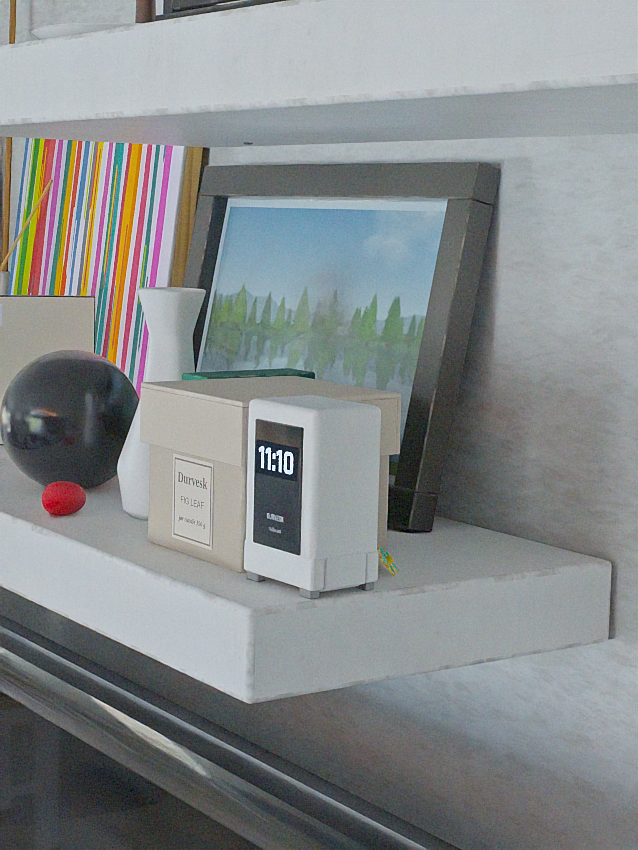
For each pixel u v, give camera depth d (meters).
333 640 0.870
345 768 1.230
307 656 0.862
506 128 0.929
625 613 0.984
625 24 0.605
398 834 0.878
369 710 1.202
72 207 1.480
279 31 0.789
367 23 0.732
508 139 1.047
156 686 1.463
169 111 0.879
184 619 0.893
